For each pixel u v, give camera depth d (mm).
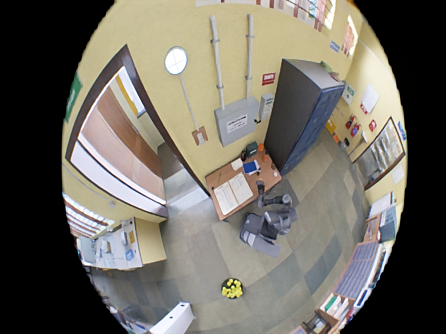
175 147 844
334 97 708
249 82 727
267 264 1470
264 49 598
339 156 2272
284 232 772
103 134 605
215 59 535
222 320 962
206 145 1048
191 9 259
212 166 1368
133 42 203
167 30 280
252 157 1498
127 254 792
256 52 600
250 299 1184
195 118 773
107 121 683
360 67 847
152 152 2033
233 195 1281
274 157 1475
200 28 360
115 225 960
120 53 181
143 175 1463
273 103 1086
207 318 966
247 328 845
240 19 392
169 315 608
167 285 1217
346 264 987
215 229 1788
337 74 1195
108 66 160
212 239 1710
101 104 530
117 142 903
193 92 622
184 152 950
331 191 1890
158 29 248
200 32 377
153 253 1212
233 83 721
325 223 1615
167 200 2010
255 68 699
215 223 1834
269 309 1031
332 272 1060
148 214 1343
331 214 1666
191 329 755
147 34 229
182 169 2311
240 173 1397
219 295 1237
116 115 903
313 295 954
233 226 1805
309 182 2050
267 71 759
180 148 890
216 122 889
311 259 1359
